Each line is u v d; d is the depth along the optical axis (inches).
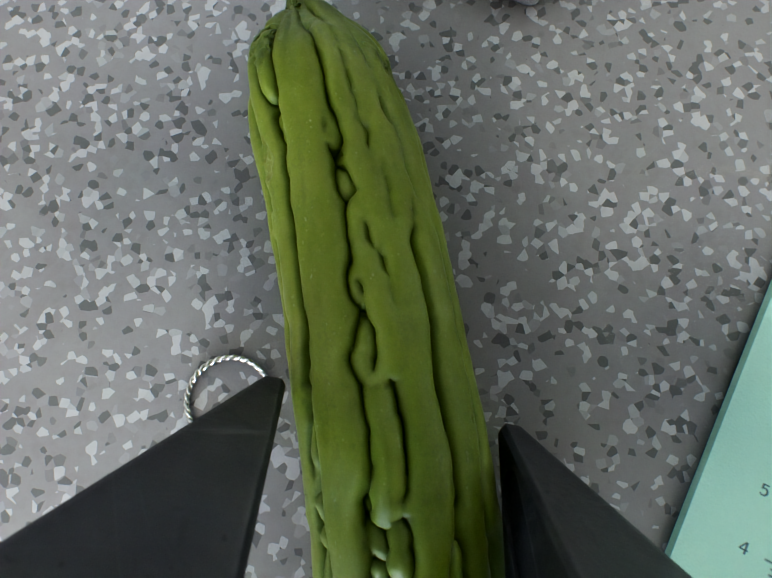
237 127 5.77
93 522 2.65
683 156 5.71
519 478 4.03
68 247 5.54
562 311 5.43
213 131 5.76
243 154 5.72
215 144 5.74
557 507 3.66
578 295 5.45
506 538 4.02
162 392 5.29
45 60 5.91
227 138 5.75
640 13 6.00
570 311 5.43
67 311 5.43
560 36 5.95
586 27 5.97
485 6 6.02
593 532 3.51
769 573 4.88
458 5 6.02
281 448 5.20
